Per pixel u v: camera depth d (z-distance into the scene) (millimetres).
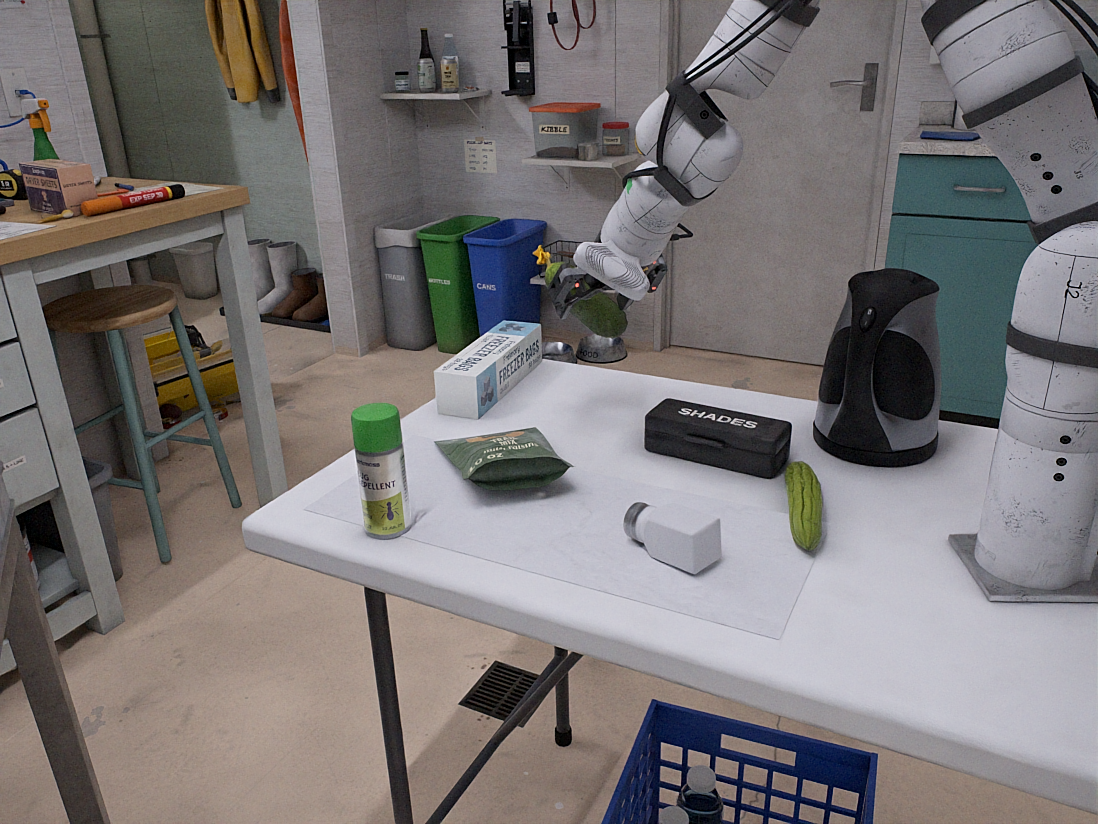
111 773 1650
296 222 4274
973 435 1150
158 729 1750
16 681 1894
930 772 1591
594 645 826
